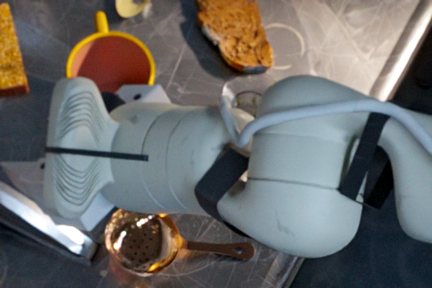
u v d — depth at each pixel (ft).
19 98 4.501
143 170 2.669
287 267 4.315
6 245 4.296
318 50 4.647
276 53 4.631
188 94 4.548
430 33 7.460
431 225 2.284
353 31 4.685
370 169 7.776
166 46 4.614
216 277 4.300
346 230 2.388
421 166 2.259
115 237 4.286
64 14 4.637
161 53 4.602
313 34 4.670
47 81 4.533
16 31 4.599
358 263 7.545
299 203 2.343
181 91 4.551
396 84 4.669
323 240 2.371
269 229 2.378
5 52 4.512
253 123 2.378
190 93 4.550
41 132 4.458
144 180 2.685
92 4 4.660
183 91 4.551
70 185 2.688
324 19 4.696
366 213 7.667
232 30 4.600
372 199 2.496
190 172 2.553
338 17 4.703
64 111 2.664
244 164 2.488
